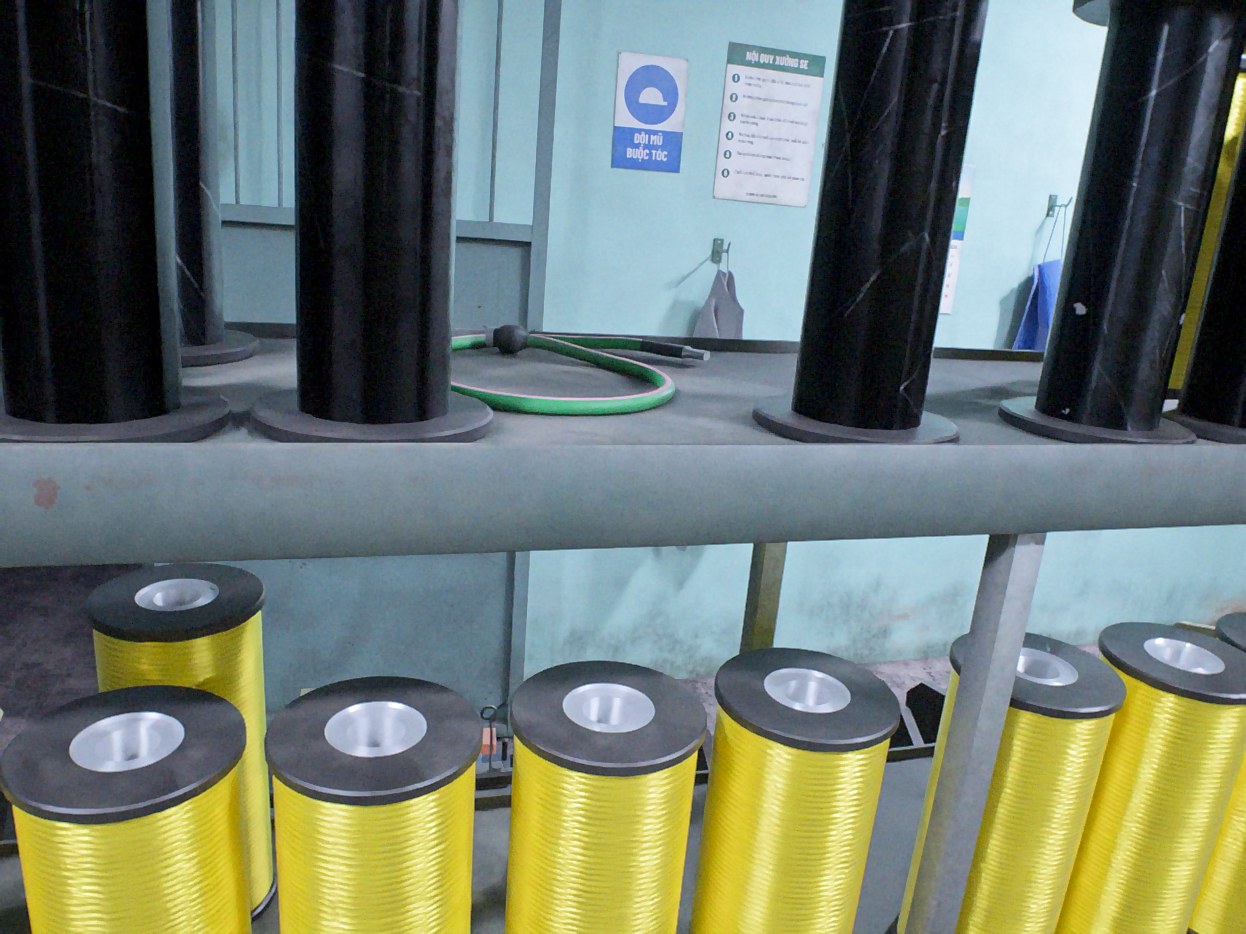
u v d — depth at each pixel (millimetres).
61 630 3041
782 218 2715
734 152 2614
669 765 352
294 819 329
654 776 353
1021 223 2951
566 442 318
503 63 2374
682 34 2480
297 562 2475
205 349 397
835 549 3110
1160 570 3588
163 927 318
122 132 258
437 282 299
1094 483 354
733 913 408
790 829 386
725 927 413
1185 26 344
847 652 3253
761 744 383
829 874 394
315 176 279
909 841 591
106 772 313
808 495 318
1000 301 3014
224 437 291
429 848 337
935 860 406
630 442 325
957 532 341
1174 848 460
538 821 364
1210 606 3734
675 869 381
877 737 378
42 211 253
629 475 297
